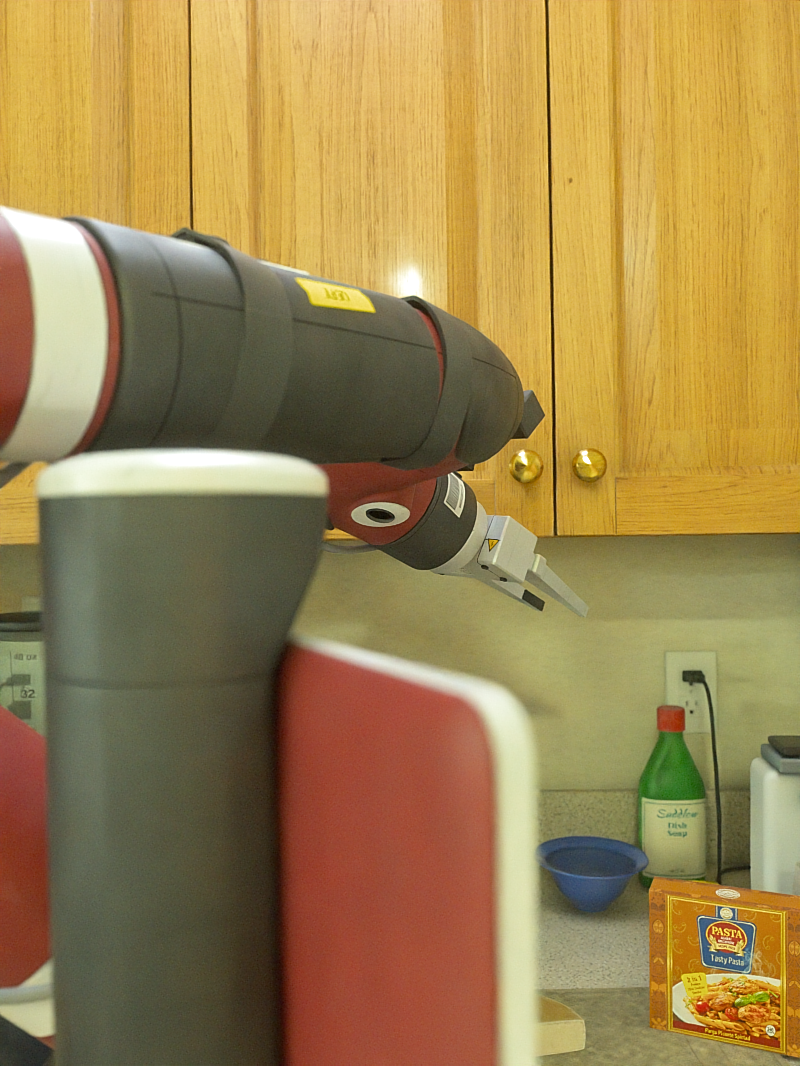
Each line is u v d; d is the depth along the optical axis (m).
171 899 0.216
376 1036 0.181
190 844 0.217
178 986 0.217
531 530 0.901
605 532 0.896
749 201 0.886
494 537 0.679
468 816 0.155
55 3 0.924
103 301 0.291
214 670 0.219
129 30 0.921
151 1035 0.217
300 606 0.236
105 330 0.292
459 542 0.661
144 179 0.919
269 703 0.227
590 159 0.894
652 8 0.890
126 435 0.313
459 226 0.906
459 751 0.157
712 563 1.210
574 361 0.896
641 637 1.216
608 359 0.895
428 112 0.903
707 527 0.891
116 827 0.218
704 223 0.889
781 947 0.749
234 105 0.913
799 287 0.884
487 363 0.477
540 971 0.912
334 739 0.200
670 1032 0.788
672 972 0.787
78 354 0.286
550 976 0.901
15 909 0.362
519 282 0.899
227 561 0.219
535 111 0.896
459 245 0.906
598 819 1.202
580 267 0.895
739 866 1.165
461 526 0.657
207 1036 0.218
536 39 0.895
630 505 0.895
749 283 0.887
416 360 0.419
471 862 0.155
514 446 0.901
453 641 1.231
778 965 0.750
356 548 0.682
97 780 0.219
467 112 0.906
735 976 0.765
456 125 0.905
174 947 0.216
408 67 0.904
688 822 1.100
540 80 0.896
